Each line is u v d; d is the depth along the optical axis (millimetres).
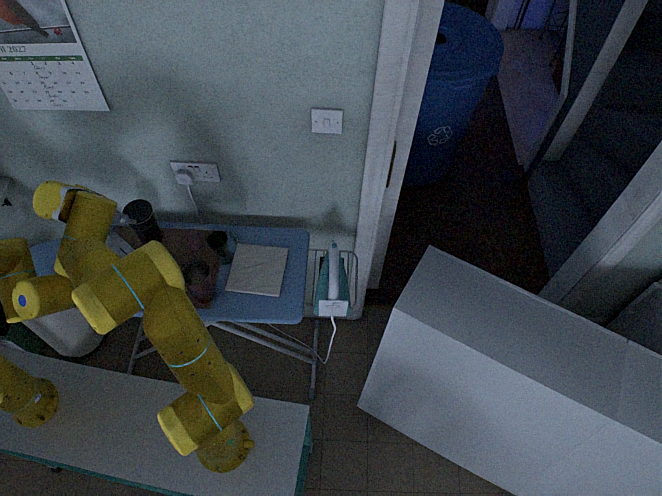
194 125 1369
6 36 1117
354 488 1993
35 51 1155
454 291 1675
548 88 3513
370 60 1165
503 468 1844
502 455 1793
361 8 1055
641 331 2045
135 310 864
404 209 2844
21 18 1076
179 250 1614
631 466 1477
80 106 1310
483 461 1883
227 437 1175
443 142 2629
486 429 1742
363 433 2123
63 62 1185
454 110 2432
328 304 1444
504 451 1770
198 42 1141
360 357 2319
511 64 3660
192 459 1367
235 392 1077
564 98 2546
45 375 1482
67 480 1946
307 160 1472
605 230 1848
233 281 1551
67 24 1092
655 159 1547
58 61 1182
